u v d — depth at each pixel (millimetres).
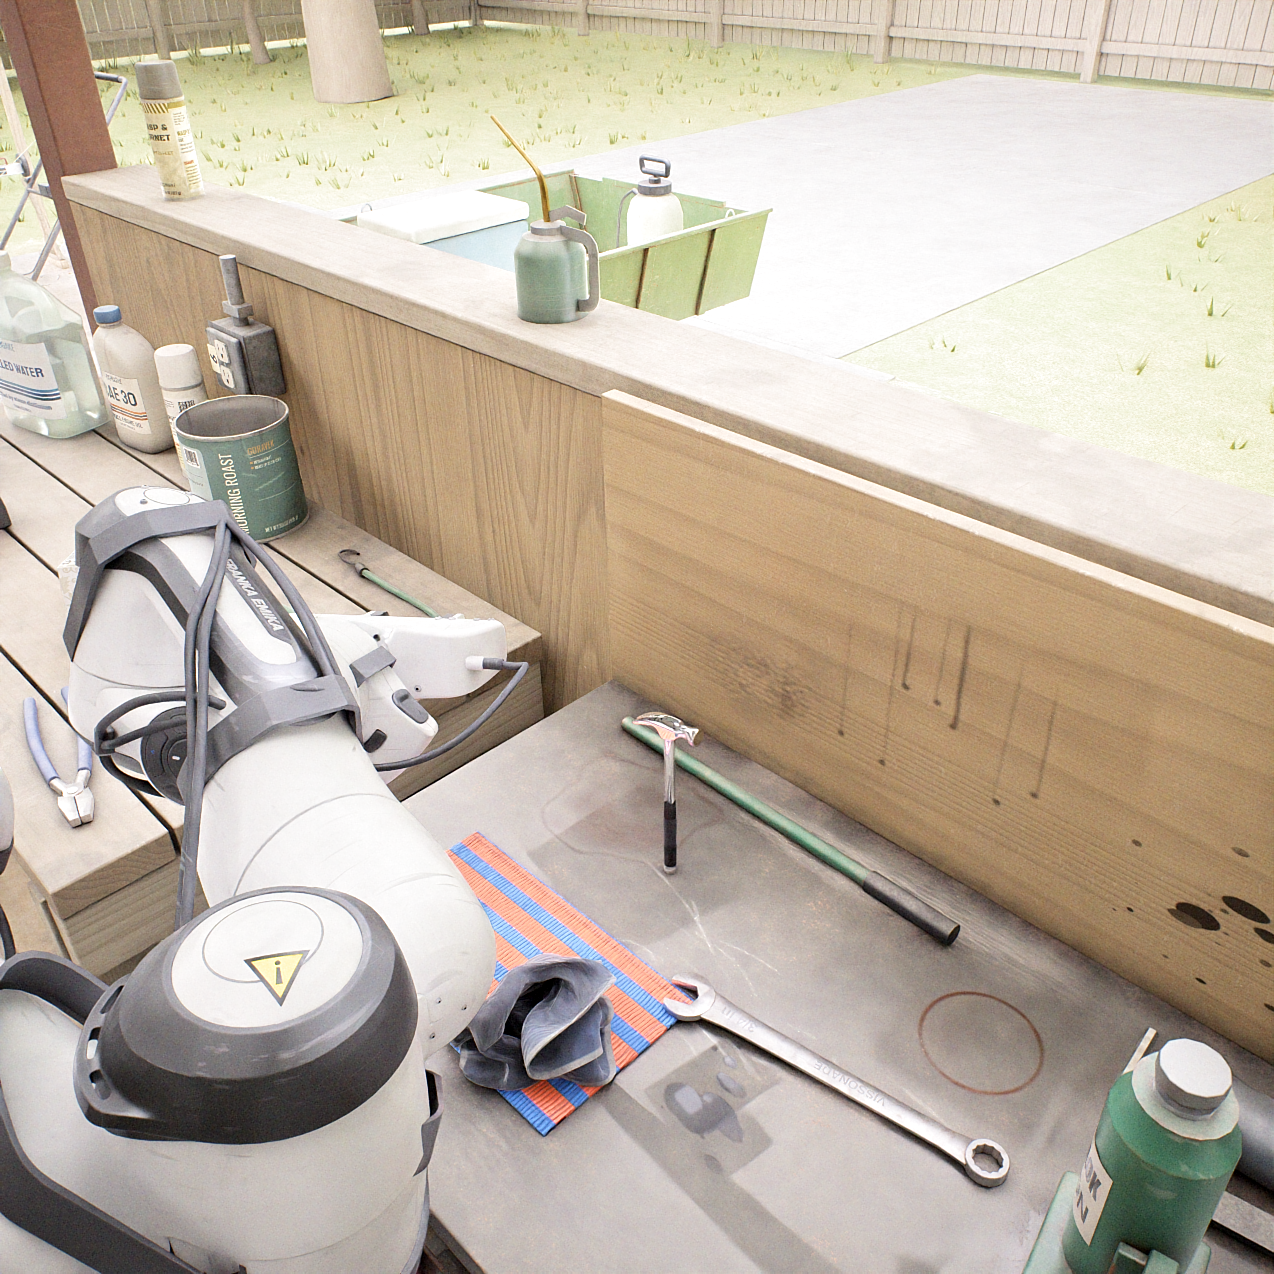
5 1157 395
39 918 1884
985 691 933
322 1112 399
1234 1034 892
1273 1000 854
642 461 1128
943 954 976
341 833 556
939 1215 785
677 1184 808
